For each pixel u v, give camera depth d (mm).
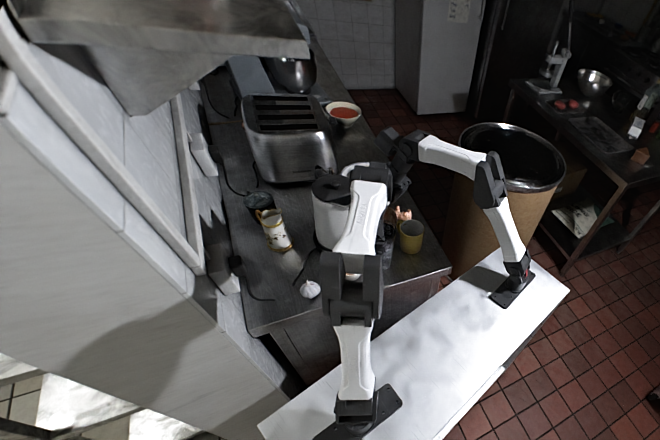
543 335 2032
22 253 381
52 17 360
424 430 757
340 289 495
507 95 3480
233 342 681
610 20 4106
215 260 666
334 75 1686
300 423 711
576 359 1976
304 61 1318
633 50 3377
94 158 396
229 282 686
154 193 538
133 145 528
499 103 3510
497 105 3517
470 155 806
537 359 1921
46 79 341
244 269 712
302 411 726
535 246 2522
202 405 809
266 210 883
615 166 1752
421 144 823
